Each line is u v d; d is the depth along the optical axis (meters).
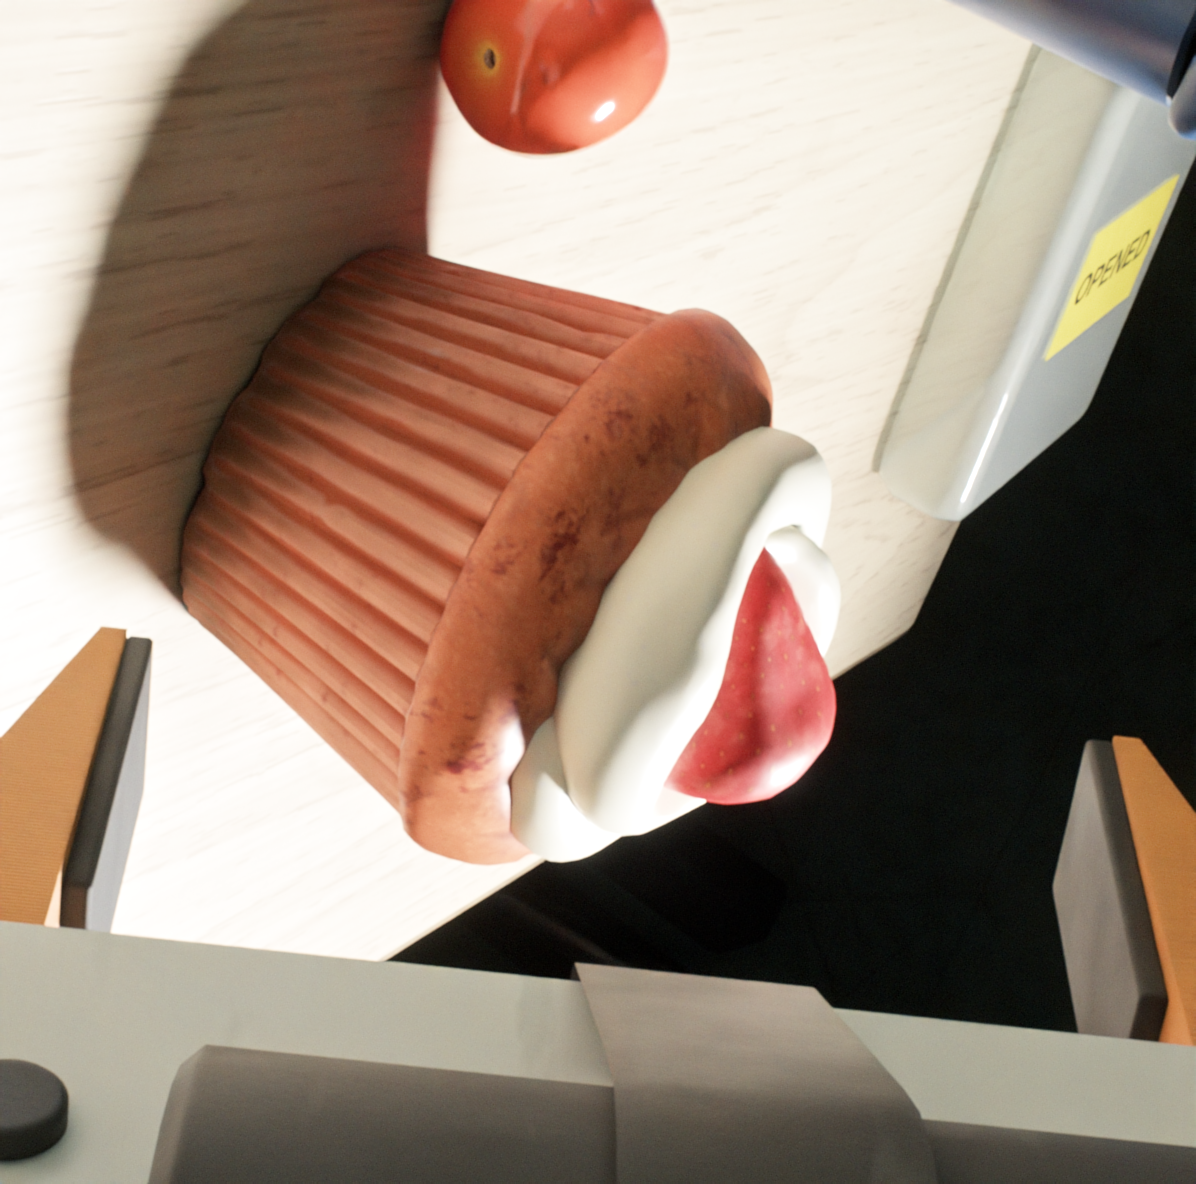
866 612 0.757
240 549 0.405
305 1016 0.173
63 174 0.342
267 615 0.406
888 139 0.590
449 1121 0.136
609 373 0.389
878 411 0.678
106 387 0.374
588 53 0.389
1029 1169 0.139
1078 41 0.442
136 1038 0.170
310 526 0.398
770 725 0.402
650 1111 0.137
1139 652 1.889
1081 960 0.243
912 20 0.568
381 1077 0.141
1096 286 0.690
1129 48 0.438
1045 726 1.921
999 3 0.446
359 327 0.404
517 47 0.388
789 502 0.400
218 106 0.364
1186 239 1.830
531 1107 0.139
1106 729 1.906
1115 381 1.863
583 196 0.474
